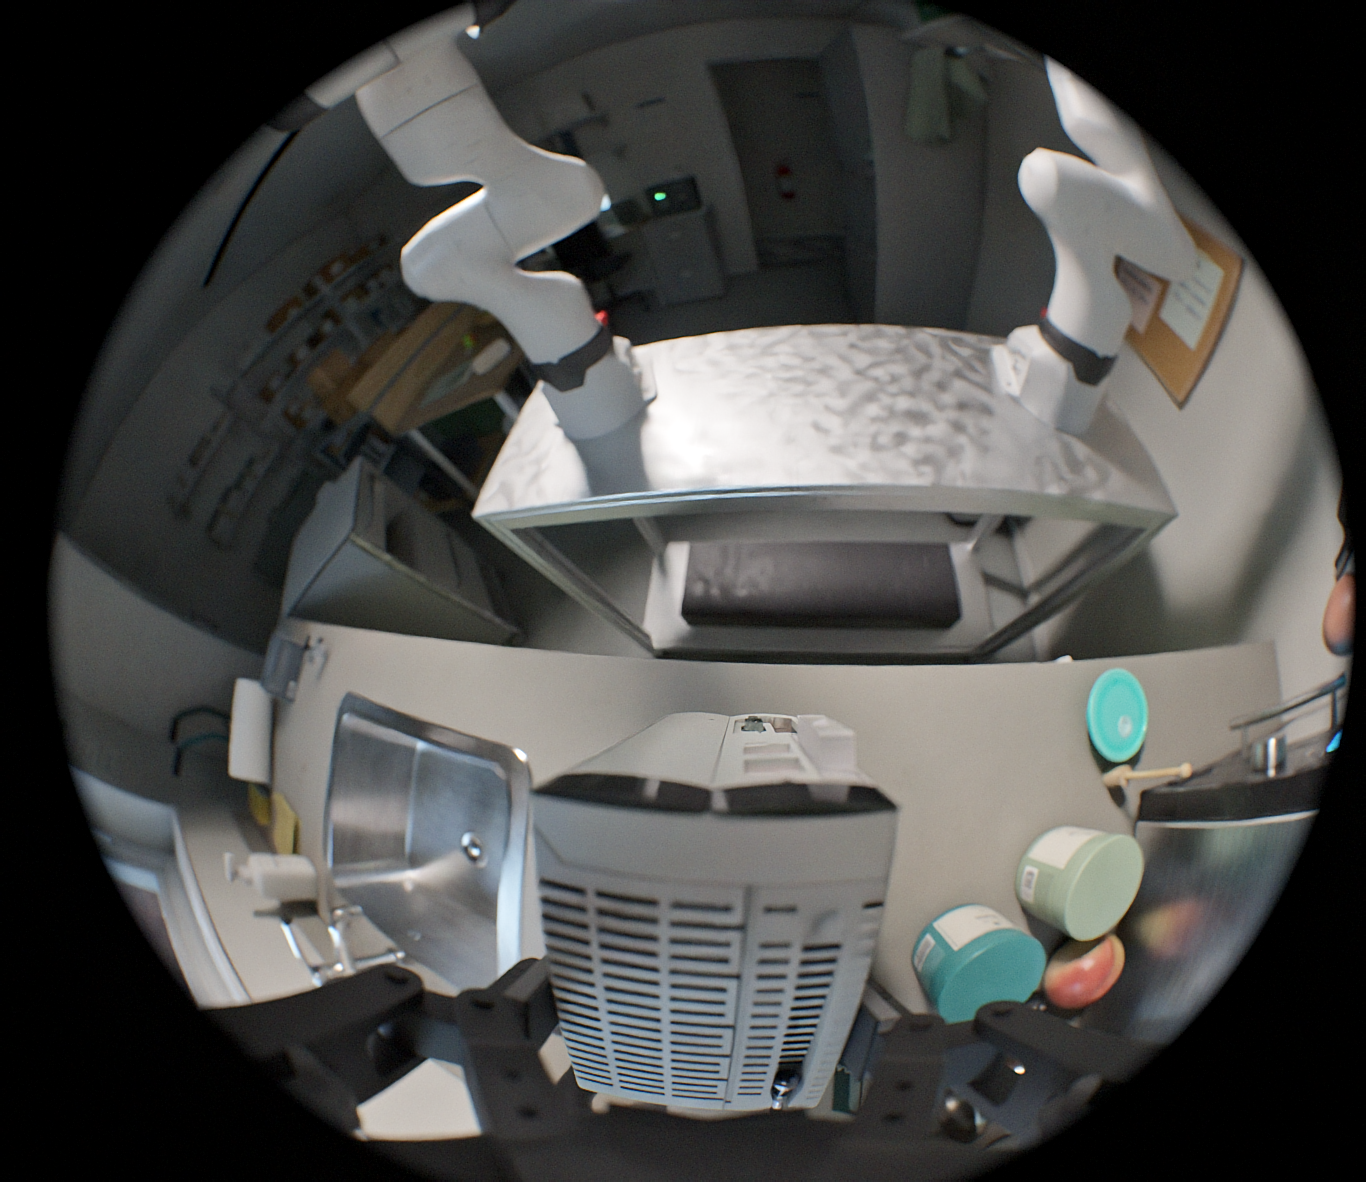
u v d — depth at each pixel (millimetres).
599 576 1530
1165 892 83
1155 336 280
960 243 865
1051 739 239
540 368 426
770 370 511
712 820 62
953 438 393
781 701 318
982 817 234
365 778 453
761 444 451
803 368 499
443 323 1325
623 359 468
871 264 1175
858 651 1045
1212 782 87
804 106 1350
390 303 2101
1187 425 289
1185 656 202
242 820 382
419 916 359
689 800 67
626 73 781
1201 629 319
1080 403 312
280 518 1728
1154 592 473
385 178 1111
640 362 585
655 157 1555
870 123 506
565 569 754
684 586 1132
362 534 769
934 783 258
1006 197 515
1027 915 178
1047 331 285
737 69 1009
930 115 319
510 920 275
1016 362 387
